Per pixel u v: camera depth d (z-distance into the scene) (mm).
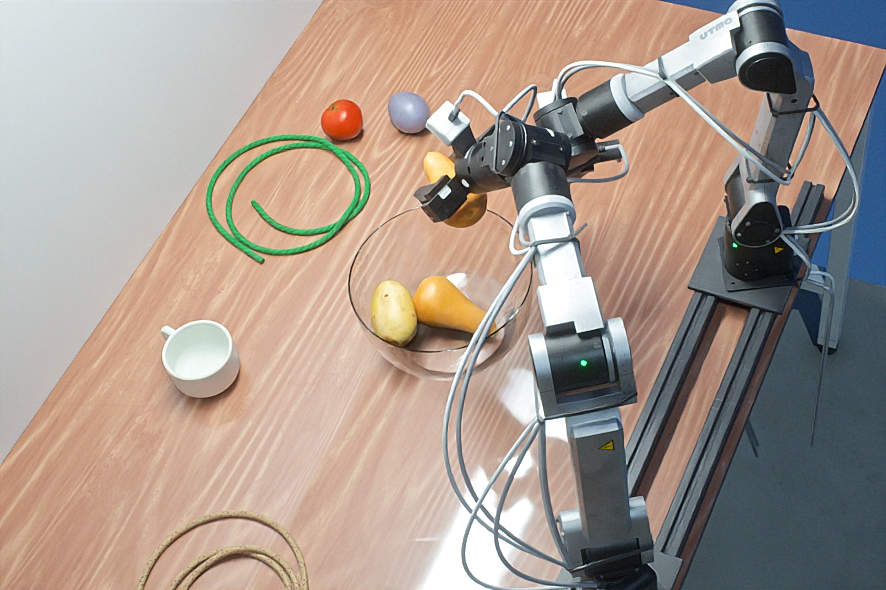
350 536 1792
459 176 1611
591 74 2203
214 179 2170
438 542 1770
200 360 1975
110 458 1908
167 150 2084
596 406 1363
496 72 2232
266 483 1853
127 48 1928
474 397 1887
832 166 2034
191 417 1929
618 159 1823
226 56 2159
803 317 2818
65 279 1944
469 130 1597
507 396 1882
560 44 2250
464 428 1862
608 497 1456
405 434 1868
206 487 1862
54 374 1981
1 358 1864
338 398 1915
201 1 2058
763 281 1885
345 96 2246
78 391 1980
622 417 1839
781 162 1709
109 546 1829
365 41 2313
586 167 1831
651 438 1781
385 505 1811
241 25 2173
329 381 1933
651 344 1899
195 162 2162
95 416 1951
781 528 2562
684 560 1712
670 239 1996
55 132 1838
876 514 2553
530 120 2163
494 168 1494
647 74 1599
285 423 1903
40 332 1926
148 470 1889
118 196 2004
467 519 1784
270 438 1893
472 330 1909
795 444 2657
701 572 2534
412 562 1759
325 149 2185
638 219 2025
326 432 1886
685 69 1591
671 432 1817
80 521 1857
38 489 1894
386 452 1856
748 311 1909
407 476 1831
